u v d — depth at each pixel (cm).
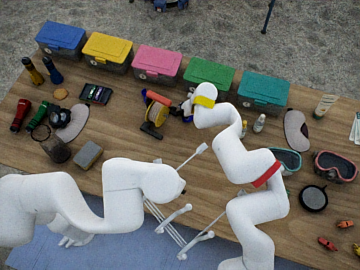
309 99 141.6
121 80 146.4
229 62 245.2
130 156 129.2
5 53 249.4
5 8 271.8
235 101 141.2
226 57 247.4
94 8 271.7
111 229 59.0
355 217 118.1
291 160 128.4
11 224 65.3
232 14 268.4
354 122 136.2
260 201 85.5
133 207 59.5
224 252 128.5
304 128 134.9
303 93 143.1
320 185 123.7
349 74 240.0
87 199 138.4
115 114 138.2
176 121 136.6
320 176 125.3
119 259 127.3
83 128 135.1
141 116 137.7
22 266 126.2
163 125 135.7
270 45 252.9
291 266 126.1
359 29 260.6
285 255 112.1
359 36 257.2
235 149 89.9
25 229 66.7
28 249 129.1
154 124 135.9
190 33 258.7
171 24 263.2
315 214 118.6
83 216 63.9
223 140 93.7
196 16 267.4
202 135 133.5
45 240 130.7
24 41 255.0
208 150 130.4
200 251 128.7
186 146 131.2
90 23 263.8
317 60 246.0
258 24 263.2
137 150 130.4
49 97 142.2
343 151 130.2
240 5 273.2
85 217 63.8
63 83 145.6
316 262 111.1
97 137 133.1
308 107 139.7
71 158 128.9
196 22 264.3
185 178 125.0
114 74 147.9
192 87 138.5
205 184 123.9
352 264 110.8
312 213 118.8
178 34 258.3
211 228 116.3
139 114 138.2
